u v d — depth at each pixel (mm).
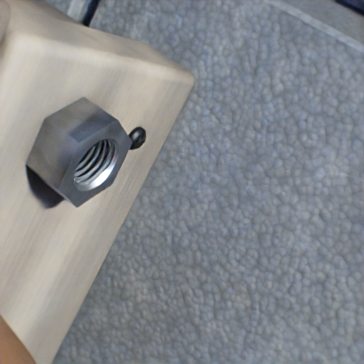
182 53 317
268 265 299
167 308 323
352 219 282
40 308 306
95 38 265
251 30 301
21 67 217
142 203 328
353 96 281
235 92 305
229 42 306
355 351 283
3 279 272
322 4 292
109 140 249
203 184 313
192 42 314
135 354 331
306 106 290
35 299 299
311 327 291
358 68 280
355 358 283
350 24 287
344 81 283
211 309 312
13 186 246
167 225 322
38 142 240
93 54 243
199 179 314
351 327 283
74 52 234
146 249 327
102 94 257
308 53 290
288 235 295
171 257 321
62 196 255
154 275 326
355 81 281
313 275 290
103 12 336
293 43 292
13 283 279
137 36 328
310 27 289
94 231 306
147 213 327
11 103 222
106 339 339
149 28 324
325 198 287
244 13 302
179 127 318
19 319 298
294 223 294
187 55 316
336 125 285
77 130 236
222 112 308
